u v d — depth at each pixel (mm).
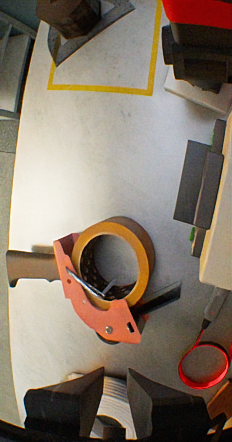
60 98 386
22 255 382
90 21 342
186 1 121
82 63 369
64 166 394
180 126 339
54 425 105
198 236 287
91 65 366
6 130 1457
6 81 1269
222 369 352
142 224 368
